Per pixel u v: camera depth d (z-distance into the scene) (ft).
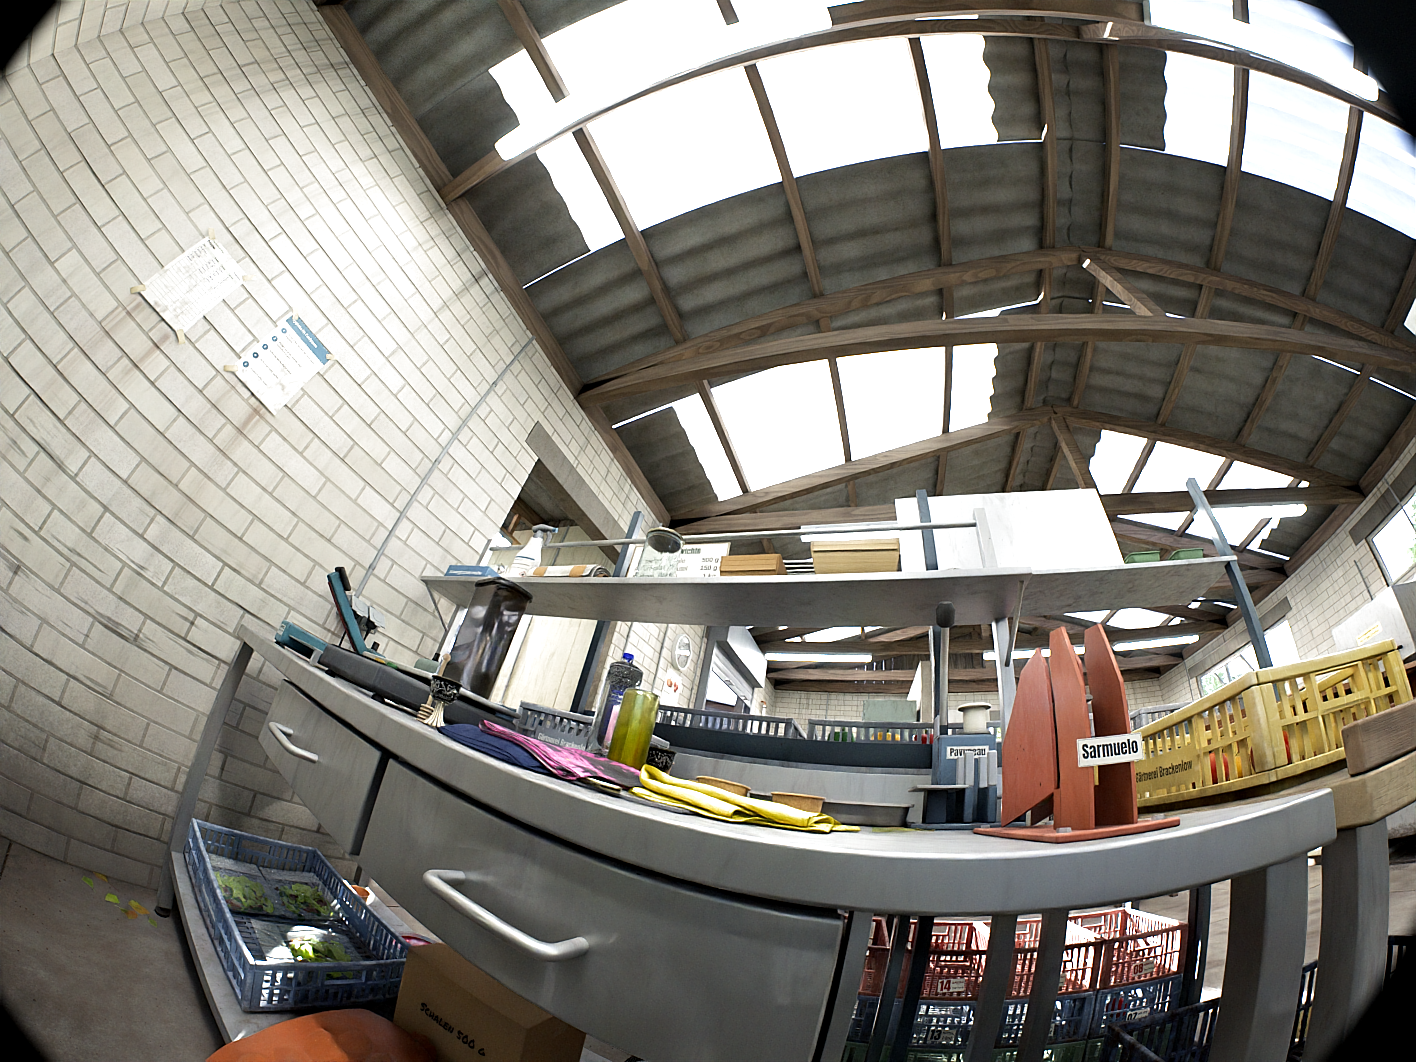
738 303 7.312
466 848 0.837
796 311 6.760
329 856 2.925
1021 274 6.322
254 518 2.857
